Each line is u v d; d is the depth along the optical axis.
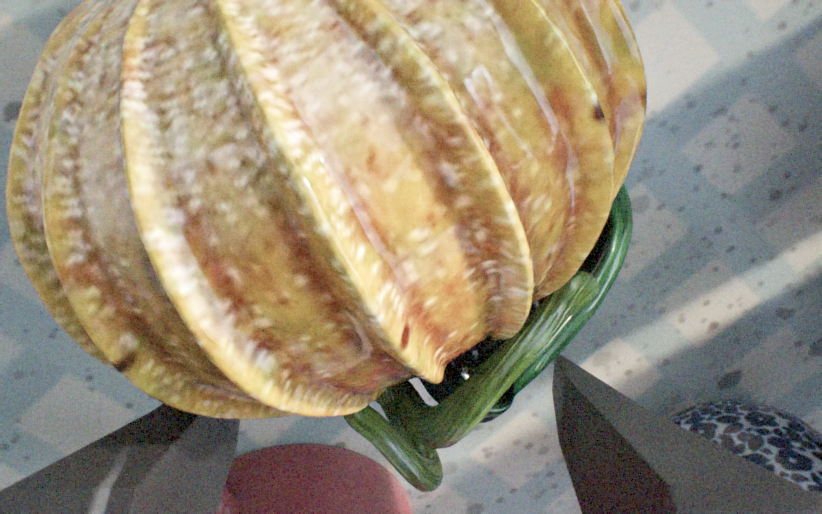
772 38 0.323
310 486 0.357
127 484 0.203
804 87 0.333
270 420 0.366
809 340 0.385
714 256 0.360
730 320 0.375
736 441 0.354
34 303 0.330
